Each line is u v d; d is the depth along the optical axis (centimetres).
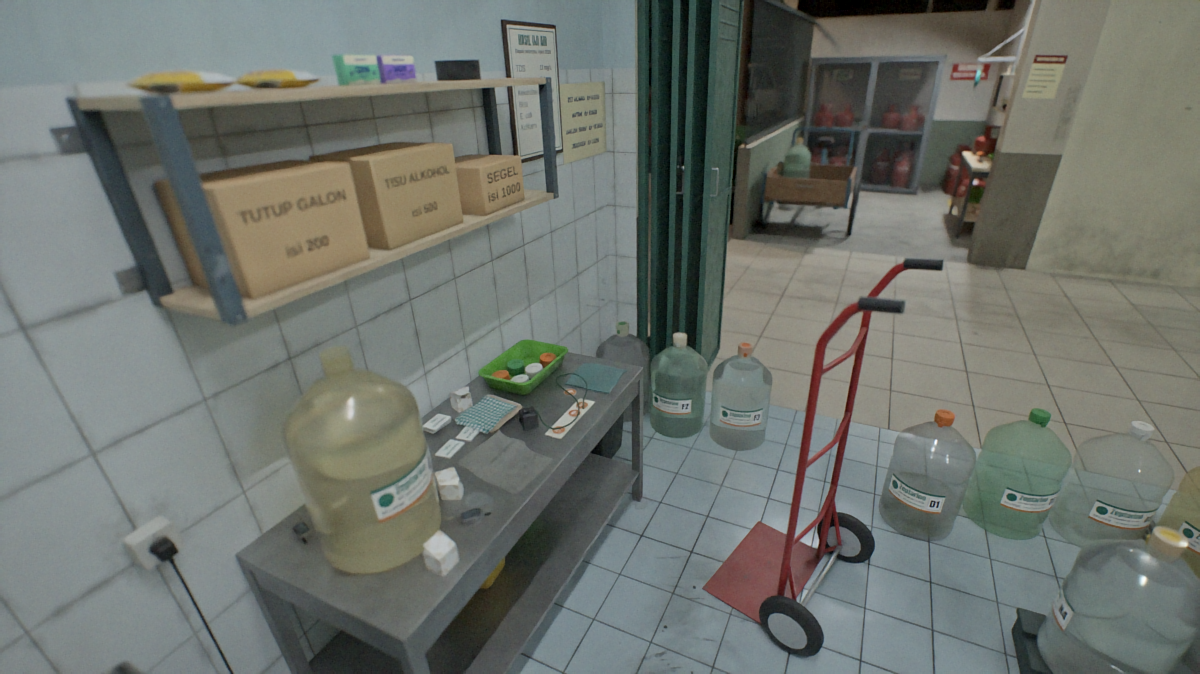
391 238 124.6
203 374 113.6
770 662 164.3
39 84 83.8
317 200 106.5
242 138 112.2
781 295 427.1
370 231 124.5
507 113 187.7
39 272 87.9
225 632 127.9
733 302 416.5
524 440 163.6
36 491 92.3
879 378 311.8
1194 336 349.2
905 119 724.8
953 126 758.1
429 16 149.9
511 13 180.2
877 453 252.0
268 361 126.0
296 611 145.1
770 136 606.0
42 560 94.6
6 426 87.5
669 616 179.4
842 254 516.0
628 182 259.6
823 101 813.9
